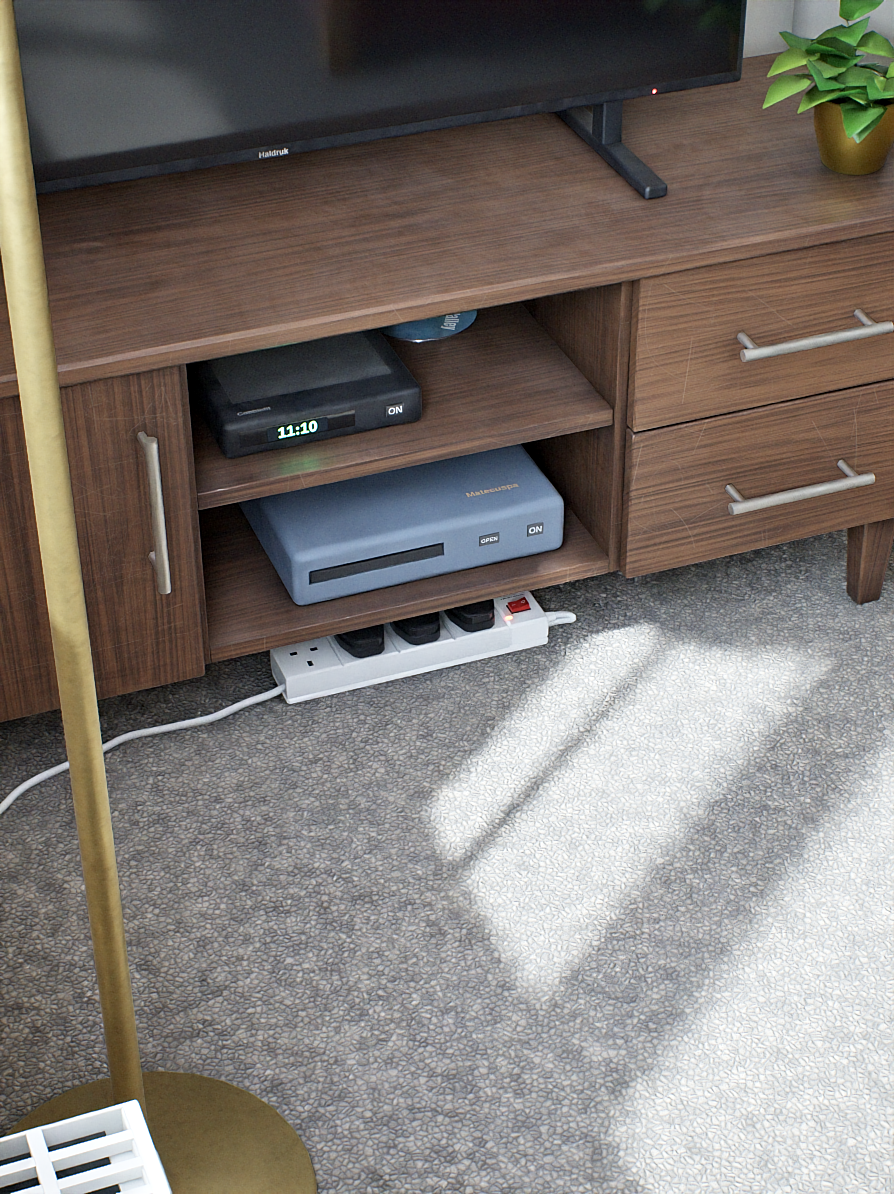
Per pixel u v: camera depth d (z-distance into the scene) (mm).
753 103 2376
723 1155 1866
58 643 1478
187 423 2043
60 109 2024
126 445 2009
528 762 2280
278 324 1989
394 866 2155
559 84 2194
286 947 2067
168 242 2120
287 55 2075
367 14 2082
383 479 2316
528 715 2342
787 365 2233
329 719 2338
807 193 2199
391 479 2316
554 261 2084
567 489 2385
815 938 2073
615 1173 1852
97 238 2127
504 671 2403
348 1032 1981
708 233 2130
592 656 2424
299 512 2267
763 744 2301
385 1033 1979
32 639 2086
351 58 2100
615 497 2272
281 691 2348
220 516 2380
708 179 2226
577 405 2221
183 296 2032
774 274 2166
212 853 2171
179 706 2357
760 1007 2003
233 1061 1954
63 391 1957
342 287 2045
